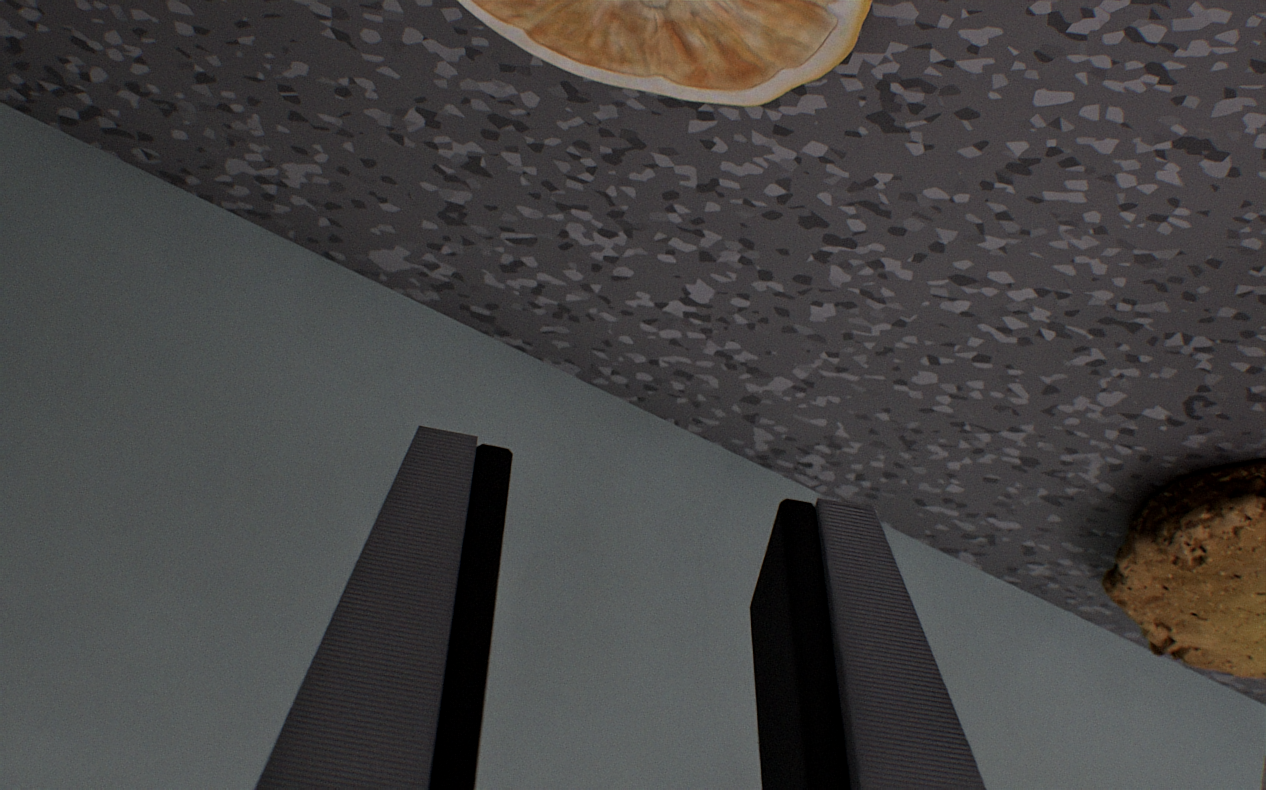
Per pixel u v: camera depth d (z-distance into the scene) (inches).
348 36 9.21
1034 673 13.79
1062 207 9.26
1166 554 11.49
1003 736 13.48
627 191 9.96
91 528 10.37
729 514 12.70
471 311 11.49
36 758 9.86
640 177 9.81
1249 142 8.48
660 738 11.97
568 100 9.33
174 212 11.12
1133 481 11.70
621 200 10.05
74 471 10.40
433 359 11.81
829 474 12.49
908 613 3.96
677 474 12.56
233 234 11.29
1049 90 8.47
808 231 9.94
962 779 3.50
